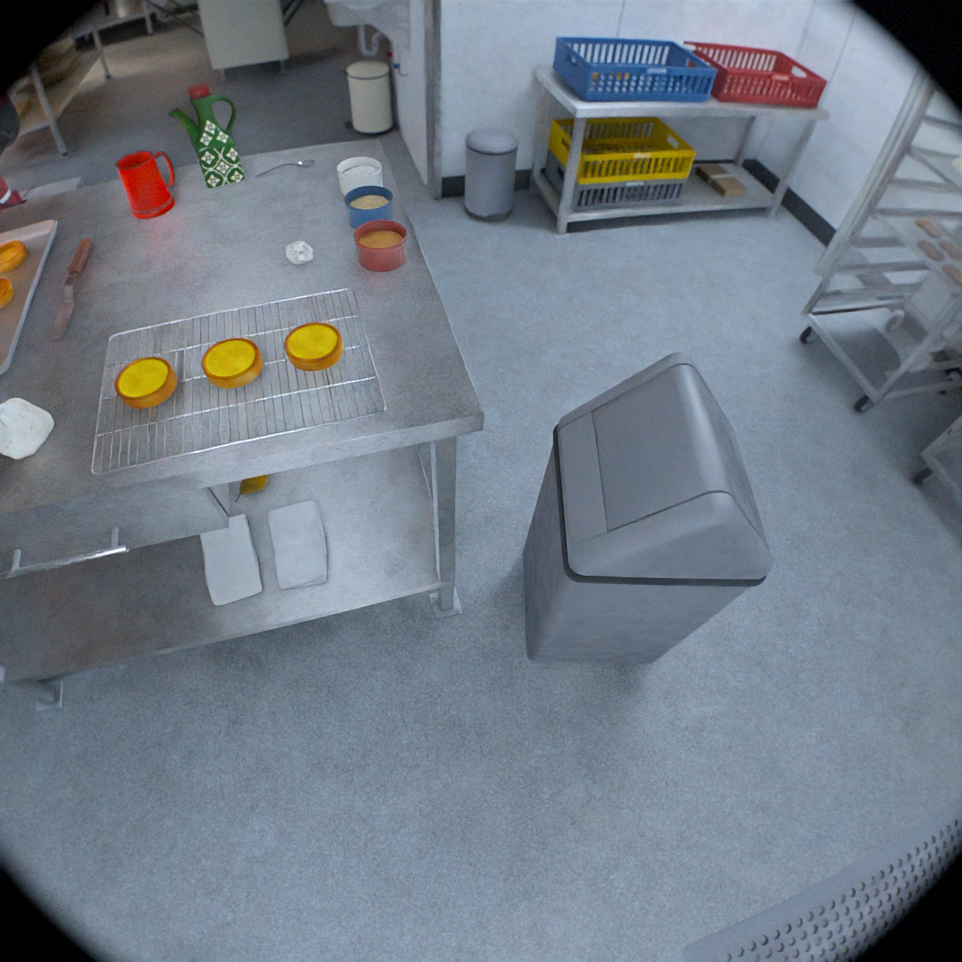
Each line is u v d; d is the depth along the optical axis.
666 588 0.971
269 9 3.285
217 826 1.193
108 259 0.936
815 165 2.604
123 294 0.879
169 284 0.896
